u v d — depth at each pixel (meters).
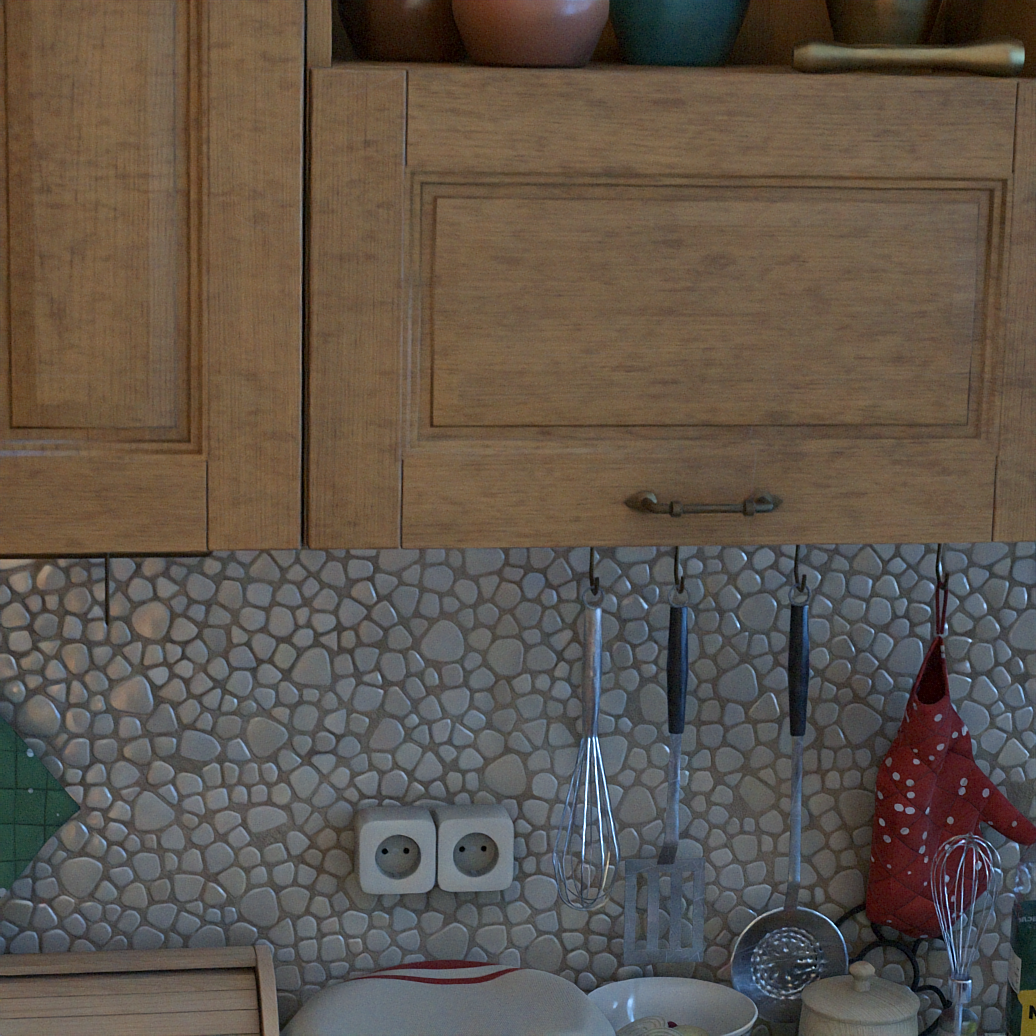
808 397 1.986
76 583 2.265
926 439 2.011
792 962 2.390
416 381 1.940
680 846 2.398
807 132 1.946
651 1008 2.400
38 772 2.237
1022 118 1.970
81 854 2.312
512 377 1.947
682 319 1.959
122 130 1.869
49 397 1.896
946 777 2.362
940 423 2.011
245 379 1.915
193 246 1.896
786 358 1.978
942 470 2.013
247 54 1.871
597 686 2.284
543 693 2.351
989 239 1.992
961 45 2.003
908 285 1.982
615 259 1.943
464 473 1.954
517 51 1.966
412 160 1.904
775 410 1.986
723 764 2.390
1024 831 2.384
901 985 2.365
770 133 1.942
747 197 1.957
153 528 1.925
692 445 1.982
